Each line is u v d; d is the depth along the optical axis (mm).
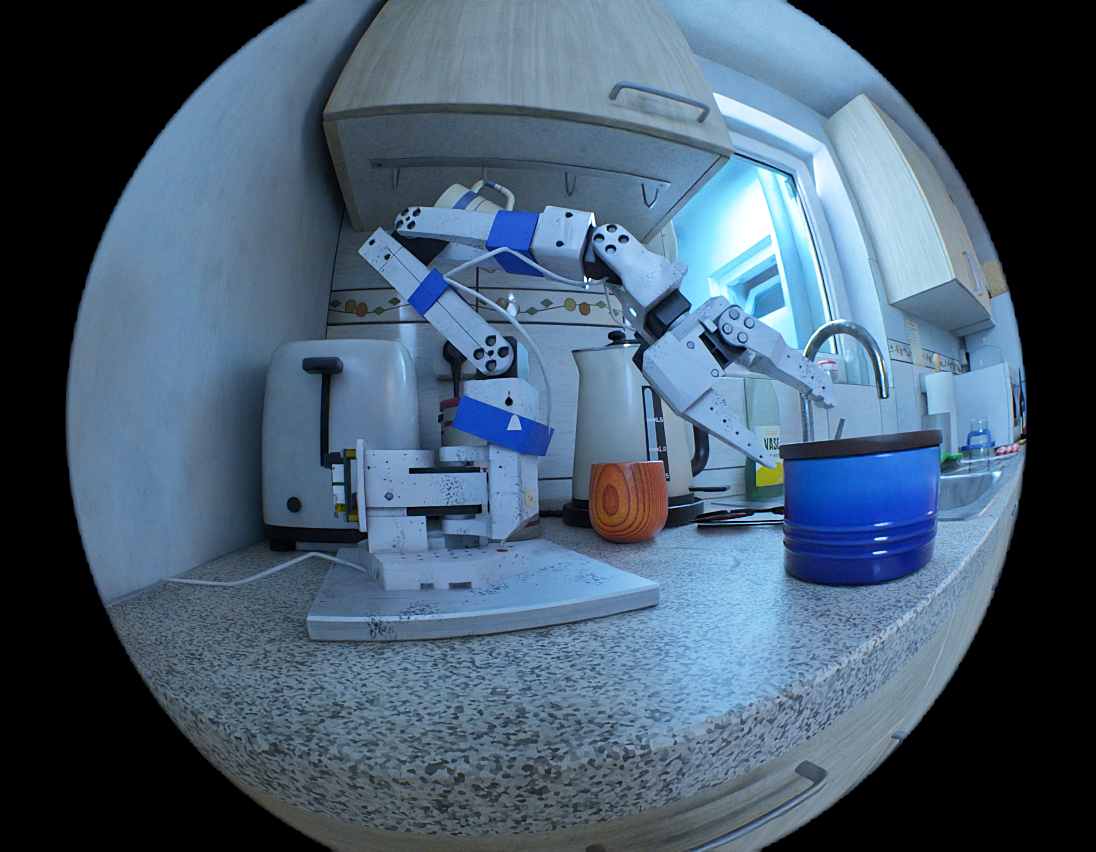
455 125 439
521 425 242
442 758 86
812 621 154
